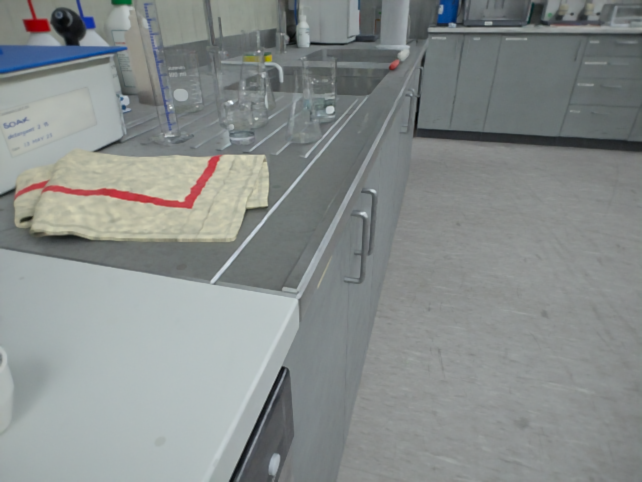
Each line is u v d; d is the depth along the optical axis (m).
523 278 1.843
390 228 1.671
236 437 0.222
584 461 1.114
